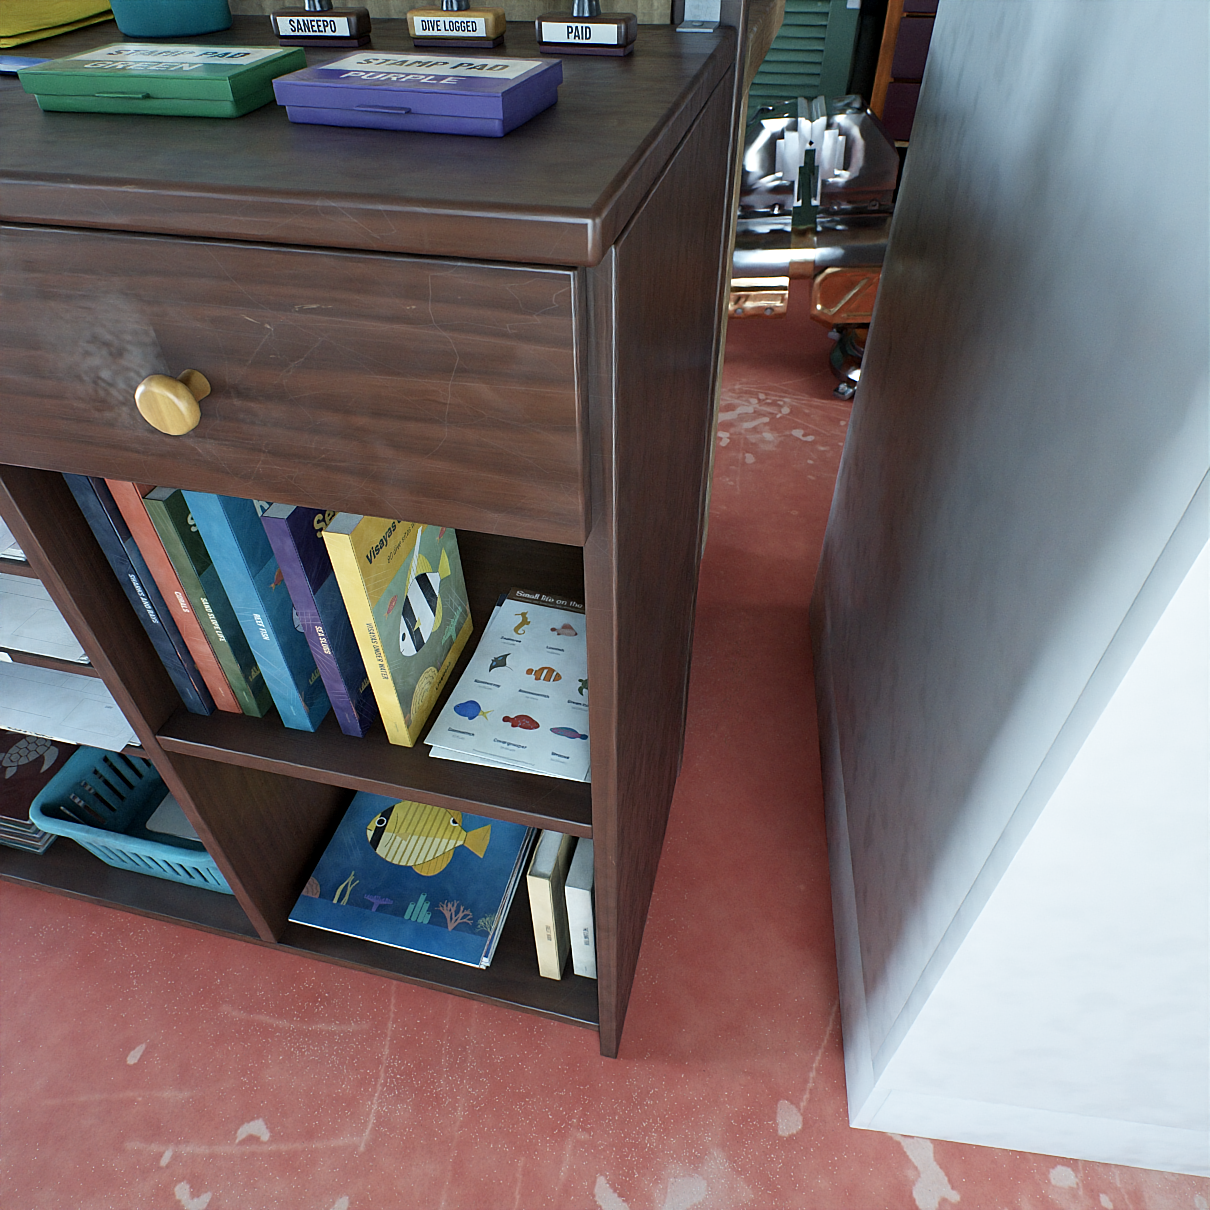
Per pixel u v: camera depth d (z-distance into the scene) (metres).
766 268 1.806
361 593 0.535
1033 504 0.496
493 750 0.633
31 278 0.366
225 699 0.659
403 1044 0.887
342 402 0.370
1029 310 0.526
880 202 1.703
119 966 0.953
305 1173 0.801
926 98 0.843
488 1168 0.802
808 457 1.720
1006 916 0.527
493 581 0.783
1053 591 0.459
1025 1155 0.804
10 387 0.413
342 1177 0.799
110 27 0.585
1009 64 0.601
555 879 0.743
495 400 0.350
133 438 0.416
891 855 0.749
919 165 0.850
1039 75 0.541
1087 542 0.424
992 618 0.548
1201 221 0.347
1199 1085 0.656
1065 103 0.496
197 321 0.360
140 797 1.012
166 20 0.540
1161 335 0.370
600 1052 0.871
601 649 0.460
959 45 0.737
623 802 0.592
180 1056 0.881
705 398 0.721
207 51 0.414
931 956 0.618
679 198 0.430
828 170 1.653
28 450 0.441
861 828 0.875
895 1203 0.778
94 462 0.435
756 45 0.753
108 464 0.433
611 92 0.411
